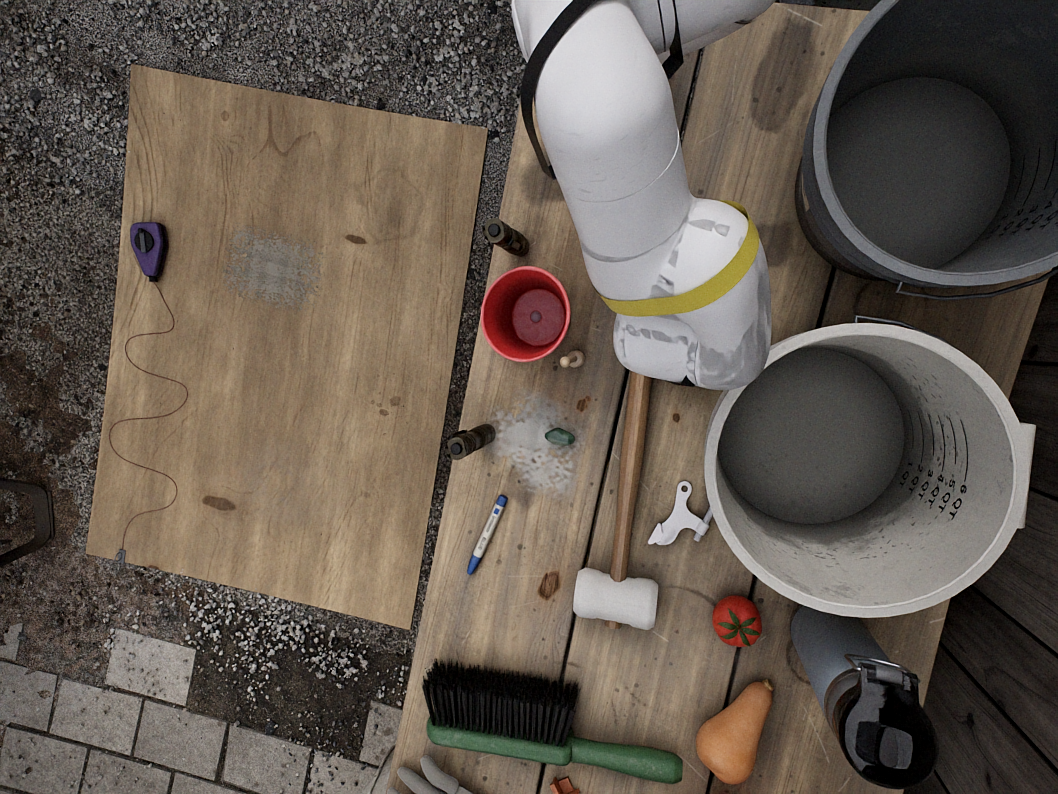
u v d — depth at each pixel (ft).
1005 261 2.271
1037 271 2.069
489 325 2.894
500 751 3.125
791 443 2.955
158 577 6.609
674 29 1.534
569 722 3.047
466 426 3.228
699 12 1.512
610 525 3.140
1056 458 2.863
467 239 5.820
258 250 6.163
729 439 2.998
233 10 6.042
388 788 3.433
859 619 2.832
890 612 2.205
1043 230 2.330
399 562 6.152
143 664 6.696
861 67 2.479
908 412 2.793
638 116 1.360
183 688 6.645
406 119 5.836
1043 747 2.594
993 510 2.194
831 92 2.124
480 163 5.752
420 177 5.852
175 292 6.333
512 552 3.234
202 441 6.402
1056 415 2.937
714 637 3.095
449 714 3.158
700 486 3.055
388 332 6.008
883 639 2.972
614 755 3.088
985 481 2.265
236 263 6.209
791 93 2.876
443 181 5.820
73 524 6.703
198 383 6.365
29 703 6.929
